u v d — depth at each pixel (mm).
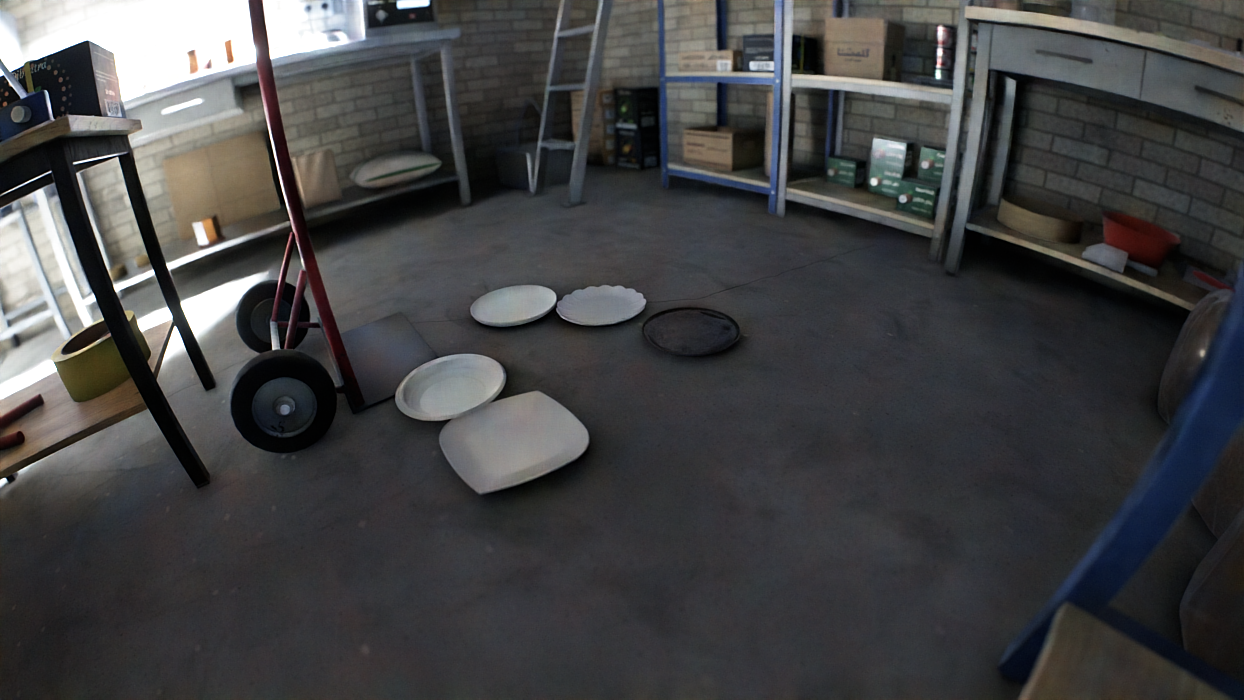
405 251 1736
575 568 596
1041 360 948
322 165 1874
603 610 543
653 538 635
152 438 798
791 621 515
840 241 1640
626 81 2897
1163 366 887
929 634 472
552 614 538
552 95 2195
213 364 1072
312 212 1837
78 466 696
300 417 766
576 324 1164
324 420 792
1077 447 699
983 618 475
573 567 598
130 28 1264
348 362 845
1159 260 943
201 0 1440
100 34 1172
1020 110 1363
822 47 1869
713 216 1913
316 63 1565
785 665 468
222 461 752
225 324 1289
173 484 687
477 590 565
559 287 1357
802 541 614
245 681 414
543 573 589
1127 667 254
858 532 617
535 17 2583
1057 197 1376
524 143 2908
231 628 472
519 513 677
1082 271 1388
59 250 1107
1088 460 668
